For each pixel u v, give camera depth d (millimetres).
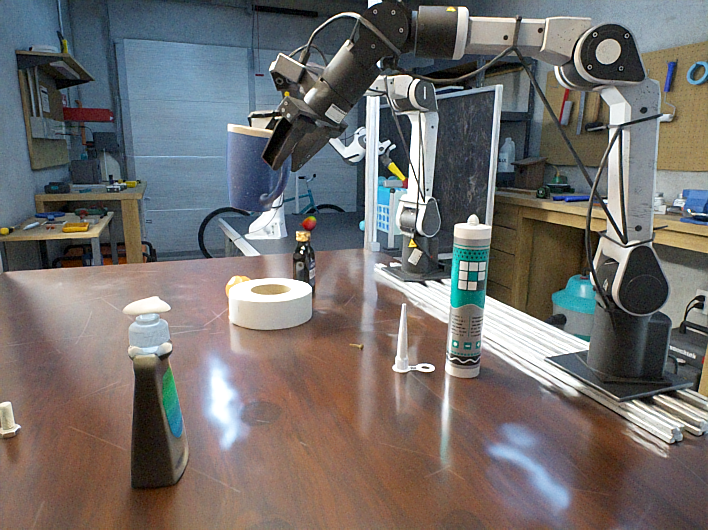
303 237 1048
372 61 586
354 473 492
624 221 579
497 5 3782
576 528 423
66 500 450
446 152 2761
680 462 514
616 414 606
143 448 460
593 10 2964
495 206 3020
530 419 593
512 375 708
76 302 1017
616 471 499
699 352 2090
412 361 751
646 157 581
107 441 541
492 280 3103
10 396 635
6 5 2506
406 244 1158
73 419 583
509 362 751
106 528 418
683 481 485
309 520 429
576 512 442
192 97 4852
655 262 590
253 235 2547
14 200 2387
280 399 634
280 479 482
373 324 907
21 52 2596
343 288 1137
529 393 656
